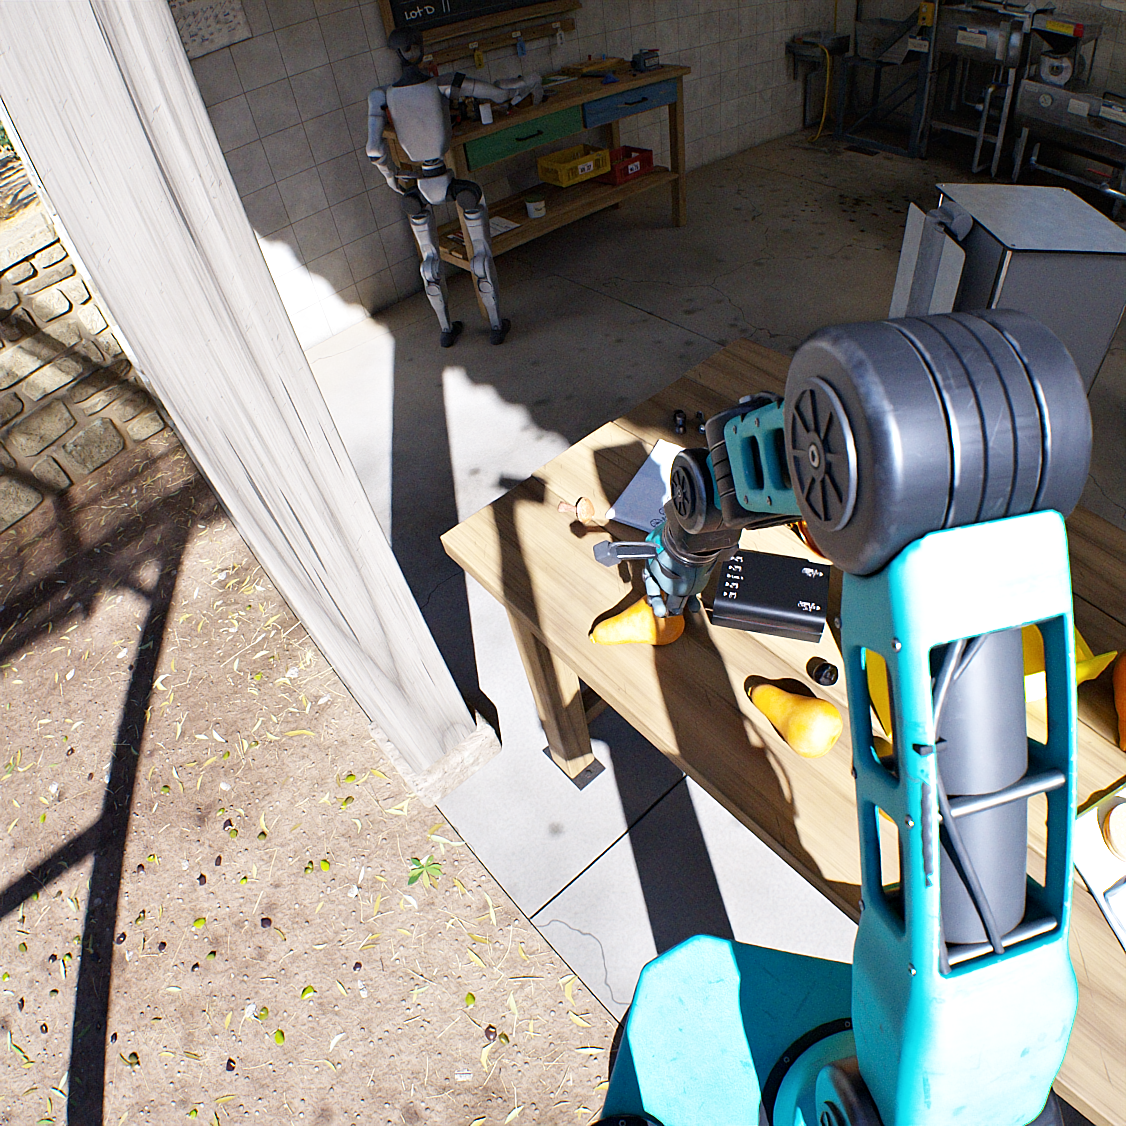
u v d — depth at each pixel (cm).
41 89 45.8
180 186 59.6
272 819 158.9
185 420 73.7
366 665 118.3
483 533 103.4
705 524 53.2
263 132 243.7
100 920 143.0
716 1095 44.9
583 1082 113.8
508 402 261.0
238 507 84.8
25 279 214.0
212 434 77.1
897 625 23.0
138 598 216.9
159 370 68.5
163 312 65.5
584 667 85.5
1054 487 21.3
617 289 312.1
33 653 206.2
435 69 269.7
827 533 26.5
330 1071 118.5
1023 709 23.8
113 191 55.4
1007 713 23.2
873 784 26.9
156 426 281.9
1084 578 83.0
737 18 363.7
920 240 159.2
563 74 297.1
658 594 71.6
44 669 200.6
